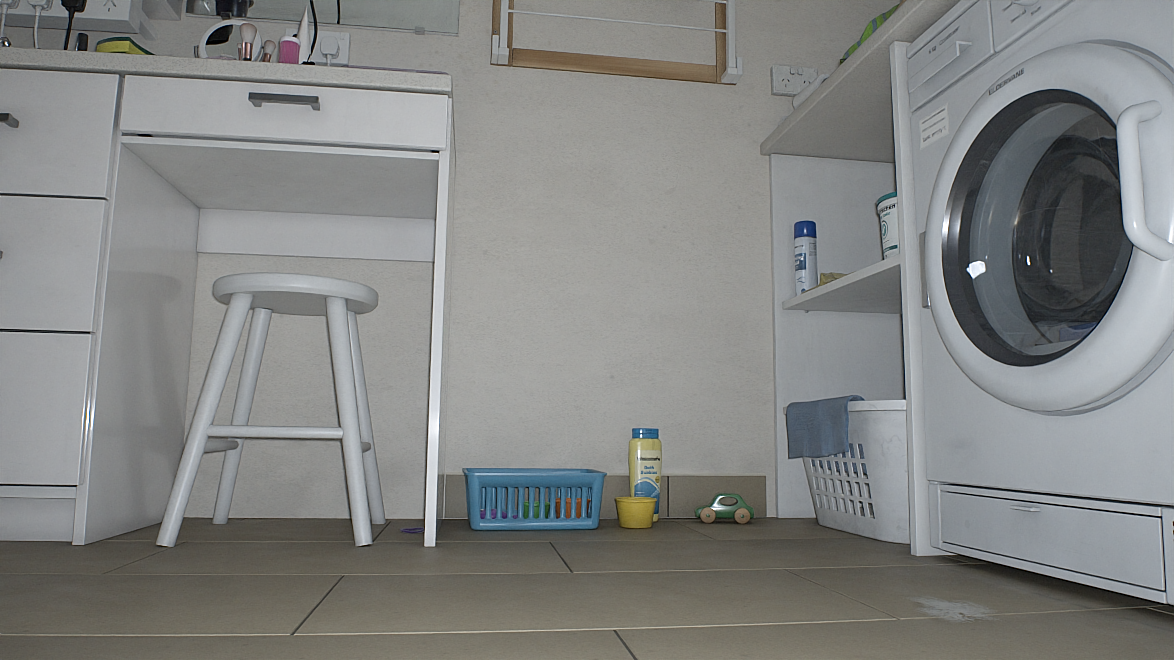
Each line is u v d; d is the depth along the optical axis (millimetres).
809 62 1915
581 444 1709
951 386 1142
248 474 1595
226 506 1477
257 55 1598
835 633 722
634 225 1791
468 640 686
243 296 1309
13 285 1175
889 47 1317
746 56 1890
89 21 1497
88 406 1181
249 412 1481
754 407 1780
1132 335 774
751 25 1904
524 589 915
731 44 1821
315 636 687
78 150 1215
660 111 1837
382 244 1678
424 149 1317
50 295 1182
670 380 1758
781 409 1768
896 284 1482
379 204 1591
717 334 1788
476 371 1694
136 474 1351
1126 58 802
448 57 1775
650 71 1834
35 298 1178
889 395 1813
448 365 1679
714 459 1750
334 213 1660
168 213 1460
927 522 1200
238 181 1447
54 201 1200
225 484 1470
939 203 1111
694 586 945
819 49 1924
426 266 1706
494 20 1791
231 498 1485
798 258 1769
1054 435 931
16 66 1217
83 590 846
